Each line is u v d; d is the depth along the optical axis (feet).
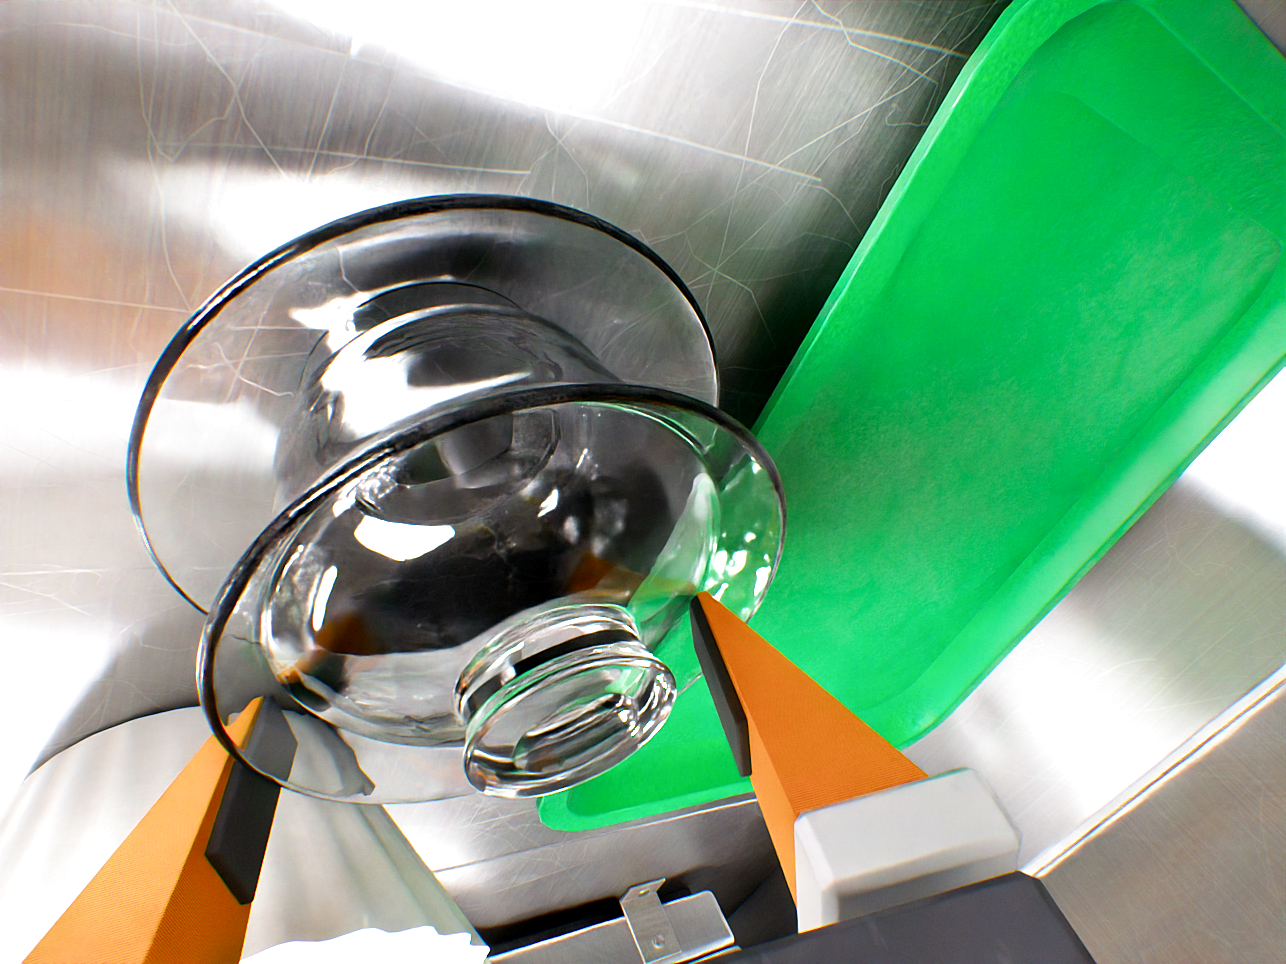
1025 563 1.307
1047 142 0.690
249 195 0.454
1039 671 1.470
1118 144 0.732
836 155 0.615
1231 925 1.313
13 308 0.440
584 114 0.508
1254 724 1.307
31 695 0.622
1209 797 1.349
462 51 0.453
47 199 0.414
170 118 0.414
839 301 0.632
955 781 0.320
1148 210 0.819
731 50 0.522
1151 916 1.406
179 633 0.646
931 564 1.157
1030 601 1.340
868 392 0.818
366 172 0.474
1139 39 0.609
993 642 1.392
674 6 0.487
